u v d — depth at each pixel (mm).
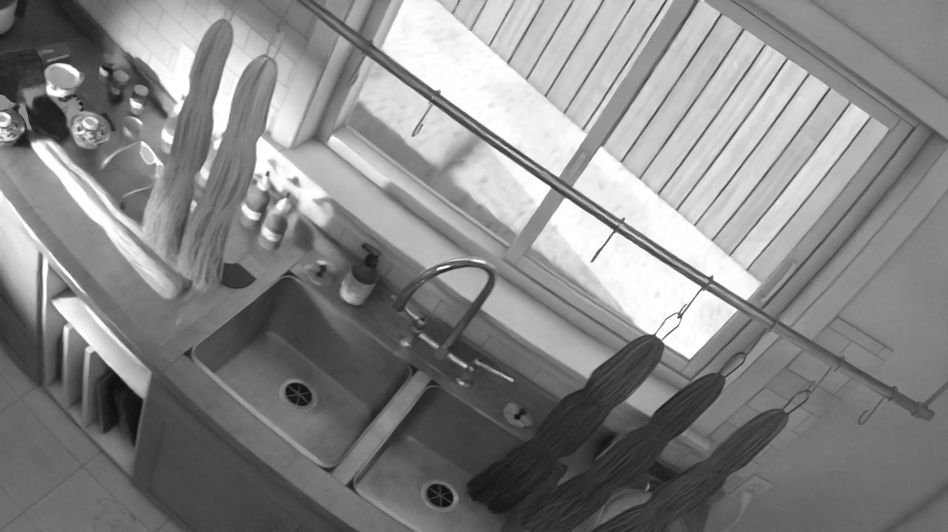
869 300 1413
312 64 1747
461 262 1508
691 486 1120
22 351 1665
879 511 1495
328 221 1847
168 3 1897
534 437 1211
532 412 1720
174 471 1470
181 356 1363
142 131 1869
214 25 1249
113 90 1880
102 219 1508
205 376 1355
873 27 1315
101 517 1513
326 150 1912
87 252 1439
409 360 1696
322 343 1769
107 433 1697
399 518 1312
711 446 1611
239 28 1817
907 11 1287
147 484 1559
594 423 1140
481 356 1757
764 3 1370
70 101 1713
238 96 1248
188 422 1350
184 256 1405
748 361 1561
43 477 1502
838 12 1334
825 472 1527
